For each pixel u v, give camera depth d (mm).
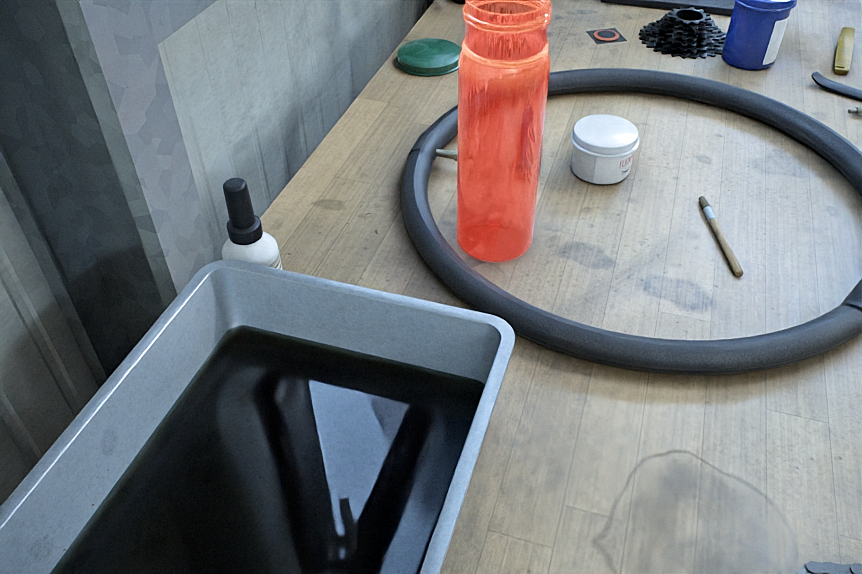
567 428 537
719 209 726
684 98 883
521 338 603
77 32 483
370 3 1270
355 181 767
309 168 786
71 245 698
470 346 513
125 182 562
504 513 488
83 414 445
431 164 762
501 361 472
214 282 543
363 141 824
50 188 659
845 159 752
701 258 673
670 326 611
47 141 645
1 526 392
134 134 541
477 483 505
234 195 527
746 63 929
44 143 643
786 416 544
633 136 737
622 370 577
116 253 718
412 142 821
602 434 533
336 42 1171
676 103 878
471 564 463
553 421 542
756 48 914
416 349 531
